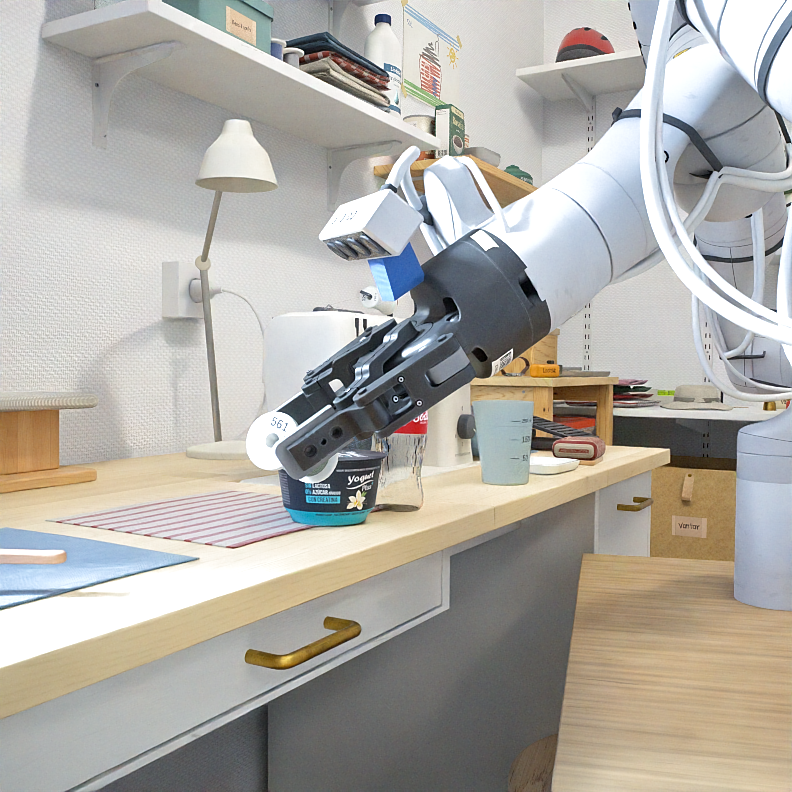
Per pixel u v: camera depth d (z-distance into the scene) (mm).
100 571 605
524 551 1365
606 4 2732
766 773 592
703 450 2605
